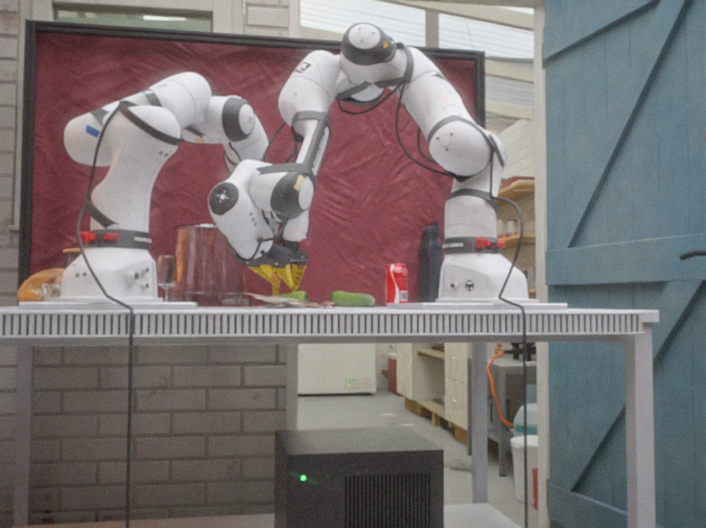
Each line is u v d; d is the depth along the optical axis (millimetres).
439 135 1547
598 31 2349
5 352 2349
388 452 1853
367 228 2471
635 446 1521
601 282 2297
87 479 2367
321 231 2450
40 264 2297
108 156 1484
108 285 1369
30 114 2257
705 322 1928
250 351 2466
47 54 2320
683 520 1986
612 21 2273
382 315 1395
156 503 2395
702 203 1946
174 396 2421
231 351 2456
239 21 2532
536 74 2804
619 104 2235
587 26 2390
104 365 2396
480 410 2447
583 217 2401
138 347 2412
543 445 2672
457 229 1594
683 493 1988
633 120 2205
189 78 1667
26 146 2257
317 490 1816
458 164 1555
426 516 1862
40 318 1284
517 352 4138
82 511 2362
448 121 1553
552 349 2573
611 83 2304
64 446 2361
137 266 1445
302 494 1809
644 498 1515
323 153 1623
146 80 2369
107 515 2370
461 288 1563
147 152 1443
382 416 5808
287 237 2193
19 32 2421
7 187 2377
